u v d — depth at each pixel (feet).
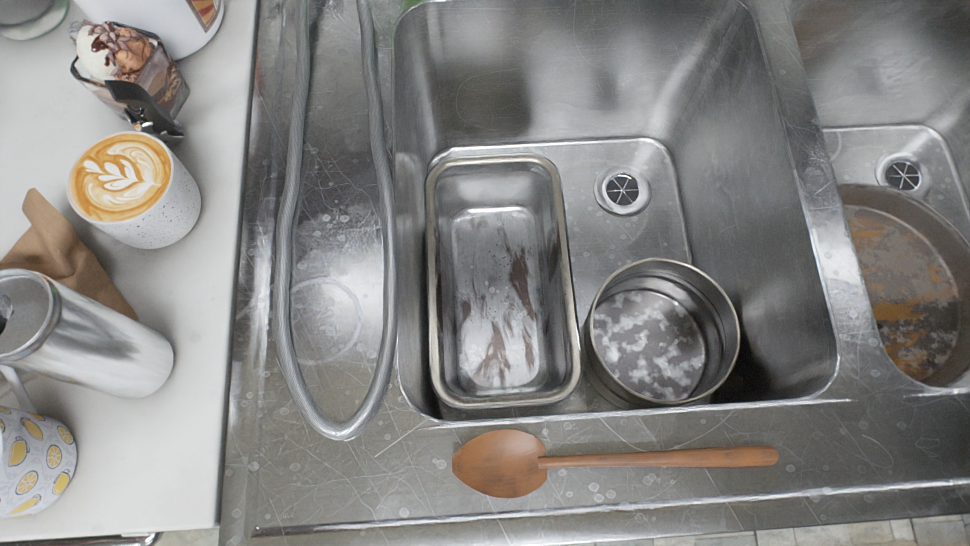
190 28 1.915
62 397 1.639
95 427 1.614
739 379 2.384
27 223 1.806
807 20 2.350
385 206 1.827
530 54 2.429
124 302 1.713
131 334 1.459
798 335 1.950
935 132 3.047
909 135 3.051
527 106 2.738
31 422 1.462
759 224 2.168
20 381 1.513
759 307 2.198
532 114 2.795
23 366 1.216
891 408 1.686
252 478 1.600
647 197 2.913
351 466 1.620
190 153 1.890
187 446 1.601
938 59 2.613
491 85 2.588
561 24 2.290
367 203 1.876
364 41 2.004
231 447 1.620
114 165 1.626
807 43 2.471
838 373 1.718
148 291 1.740
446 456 1.631
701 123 2.629
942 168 2.991
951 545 4.155
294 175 1.861
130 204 1.589
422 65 2.405
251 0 2.090
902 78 2.720
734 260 2.379
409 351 1.953
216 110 1.942
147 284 1.747
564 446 1.643
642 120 2.894
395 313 1.724
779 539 4.158
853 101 2.859
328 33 2.087
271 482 1.605
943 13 2.359
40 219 1.610
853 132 3.053
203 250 1.783
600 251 2.824
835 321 1.769
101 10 1.757
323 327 1.745
